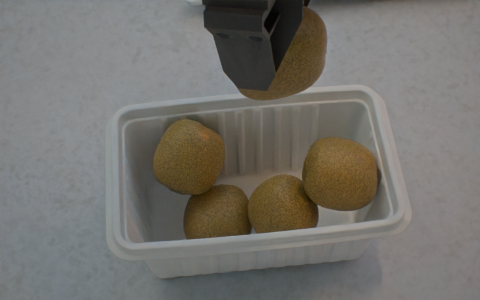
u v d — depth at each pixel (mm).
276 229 528
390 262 569
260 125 570
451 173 608
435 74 660
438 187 602
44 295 560
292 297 556
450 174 608
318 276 564
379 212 533
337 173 507
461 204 593
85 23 698
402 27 689
